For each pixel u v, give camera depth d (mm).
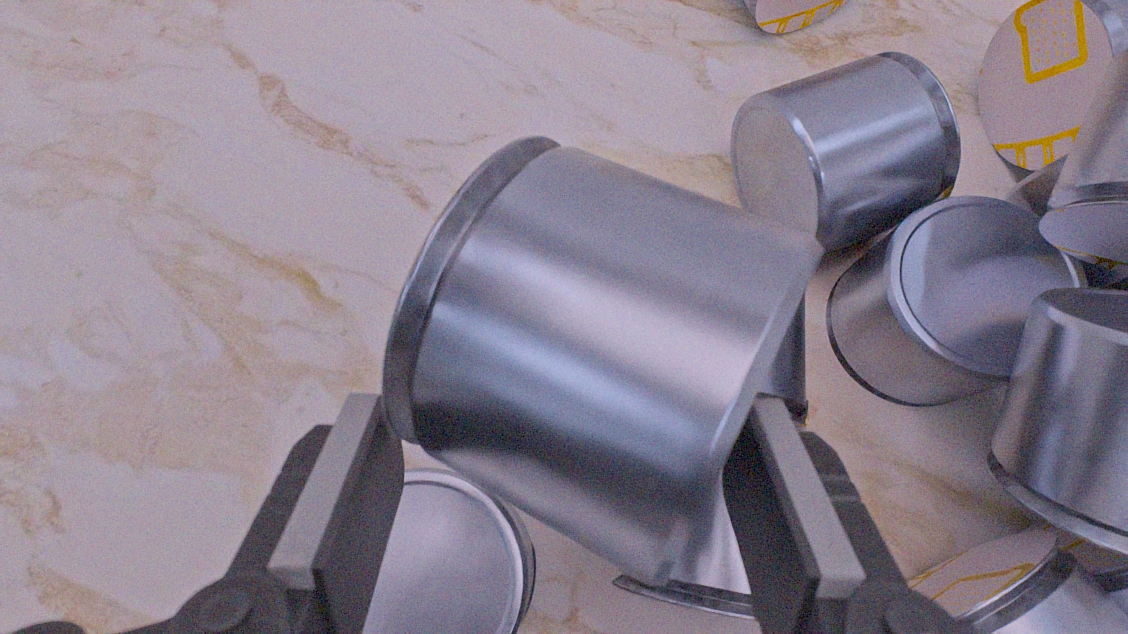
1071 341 153
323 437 105
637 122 274
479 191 96
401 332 95
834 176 203
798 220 223
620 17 289
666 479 81
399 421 106
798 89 214
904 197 213
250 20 291
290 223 262
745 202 257
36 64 285
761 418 103
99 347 249
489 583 178
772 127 219
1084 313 161
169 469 235
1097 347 148
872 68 214
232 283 255
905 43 283
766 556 94
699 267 85
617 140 271
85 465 236
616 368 82
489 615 175
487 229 91
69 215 265
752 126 232
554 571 224
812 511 87
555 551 225
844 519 91
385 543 107
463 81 281
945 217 207
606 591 222
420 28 289
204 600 74
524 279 88
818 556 80
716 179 266
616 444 83
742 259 86
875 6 289
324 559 80
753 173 243
